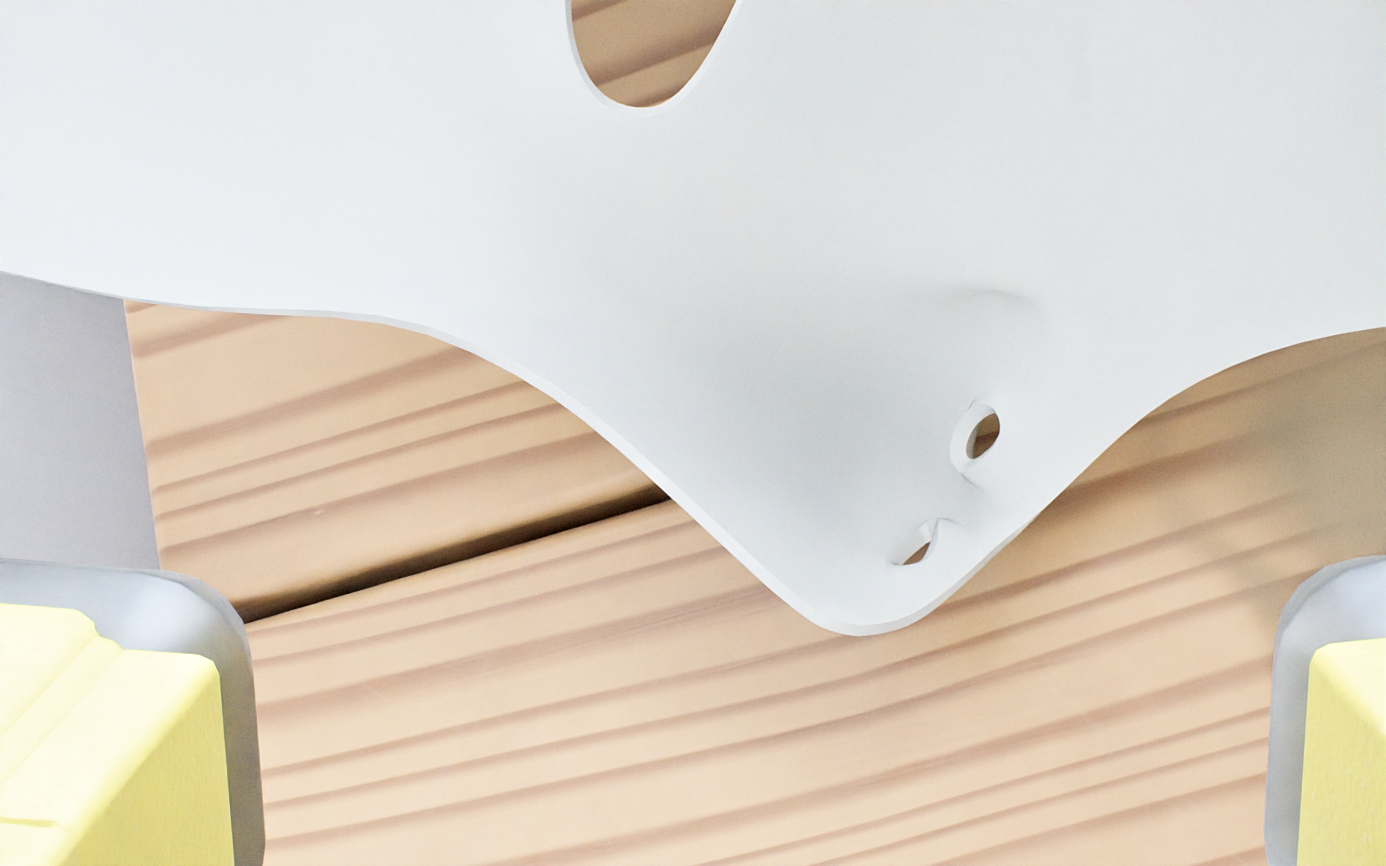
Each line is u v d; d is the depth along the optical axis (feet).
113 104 0.920
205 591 0.424
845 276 0.891
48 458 1.465
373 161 0.910
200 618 0.418
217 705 0.411
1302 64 0.807
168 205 0.922
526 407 1.017
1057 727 0.926
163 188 0.922
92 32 0.917
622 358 0.913
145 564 1.521
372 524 1.032
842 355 0.928
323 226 0.914
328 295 0.908
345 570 1.036
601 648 0.991
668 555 0.988
